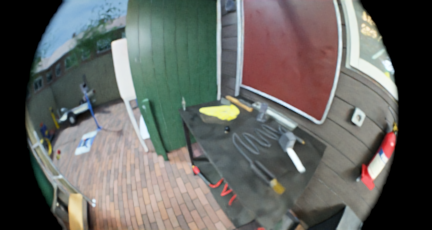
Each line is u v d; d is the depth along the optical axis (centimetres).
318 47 33.7
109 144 146.0
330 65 31.4
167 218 71.1
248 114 70.3
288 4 34.3
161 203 84.0
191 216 75.9
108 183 86.8
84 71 218.9
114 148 140.9
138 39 72.5
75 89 215.1
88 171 88.4
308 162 34.7
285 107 68.5
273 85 69.3
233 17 80.3
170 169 122.1
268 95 75.6
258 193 28.4
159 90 105.3
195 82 121.6
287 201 23.7
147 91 99.2
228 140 50.6
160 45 85.7
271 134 52.8
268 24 53.9
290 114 66.0
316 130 49.8
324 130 44.7
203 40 103.1
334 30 20.4
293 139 39.0
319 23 26.0
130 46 71.6
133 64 80.8
